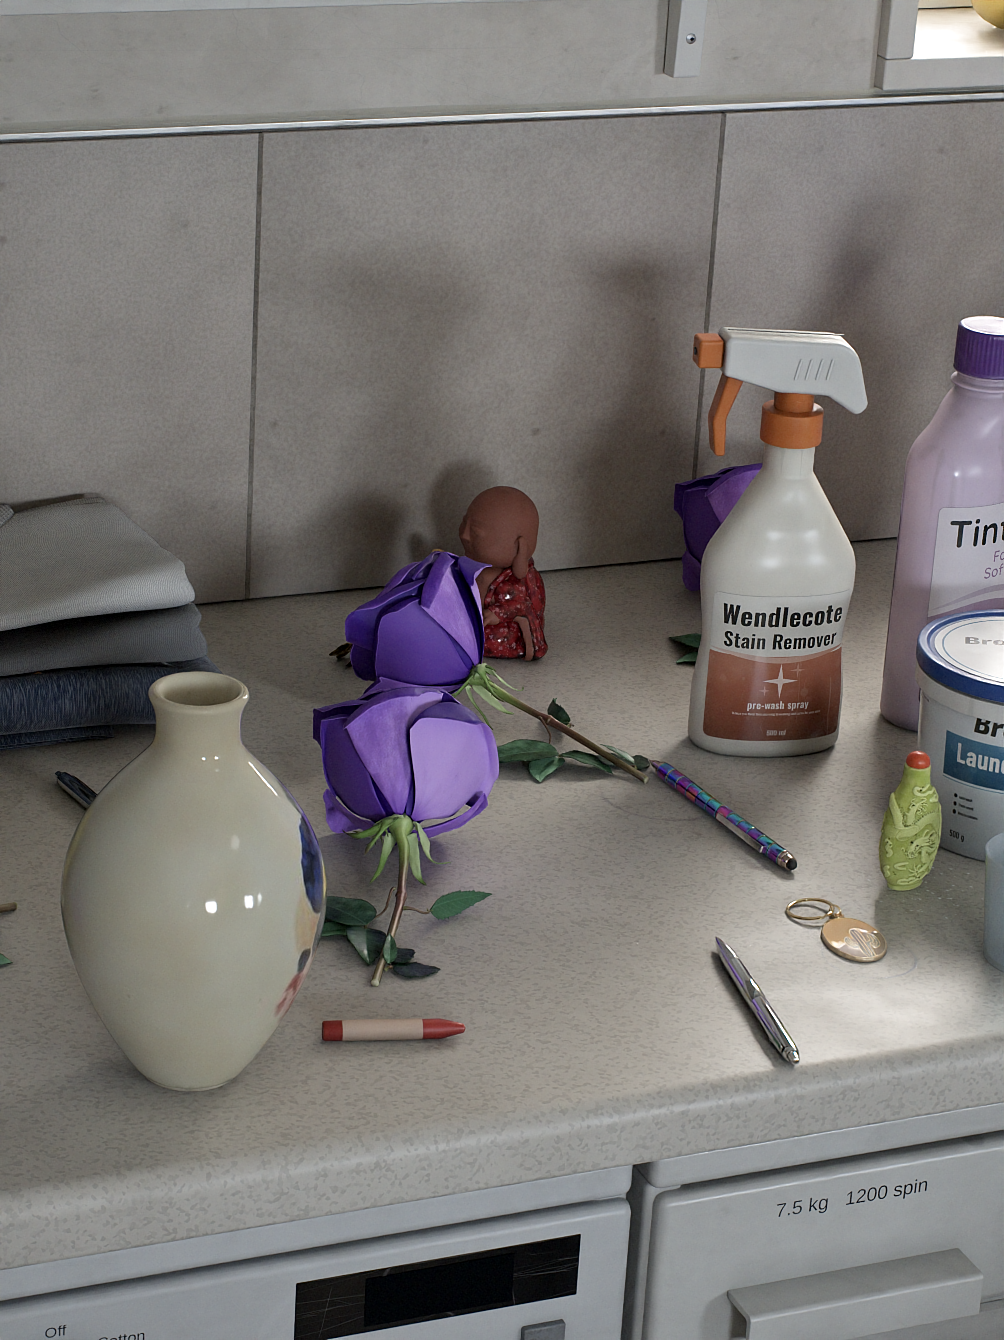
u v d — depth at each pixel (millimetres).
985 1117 1727
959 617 1900
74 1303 1557
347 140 2057
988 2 2244
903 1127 1709
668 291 2179
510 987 1693
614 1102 1598
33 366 2033
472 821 1869
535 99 2104
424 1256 1622
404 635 1952
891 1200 1721
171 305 2052
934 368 2278
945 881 1832
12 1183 1499
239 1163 1529
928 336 2267
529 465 2188
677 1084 1614
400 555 2176
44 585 1924
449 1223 1625
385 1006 1668
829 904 1790
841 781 1945
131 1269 1563
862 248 2222
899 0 2162
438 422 2151
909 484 1968
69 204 2004
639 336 2183
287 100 2043
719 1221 1684
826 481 2279
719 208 2171
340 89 2053
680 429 2221
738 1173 1681
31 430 2048
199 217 2038
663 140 2138
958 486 1953
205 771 1521
